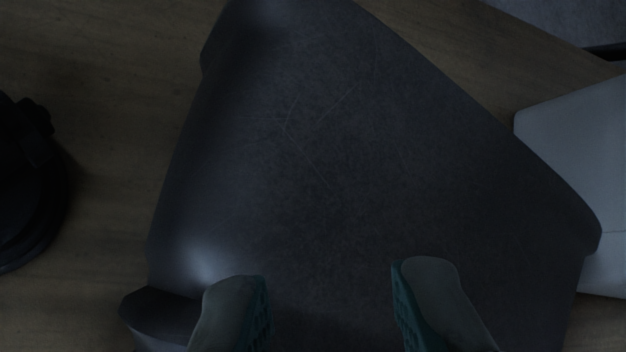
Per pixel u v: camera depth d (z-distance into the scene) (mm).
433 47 317
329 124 148
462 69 327
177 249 136
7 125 141
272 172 139
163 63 230
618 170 258
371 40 158
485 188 176
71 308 196
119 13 223
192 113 178
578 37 1646
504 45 352
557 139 301
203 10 244
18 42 200
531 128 323
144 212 215
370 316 145
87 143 208
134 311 139
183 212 140
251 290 95
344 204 146
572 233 202
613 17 1790
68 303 195
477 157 176
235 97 147
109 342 201
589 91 286
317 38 154
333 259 141
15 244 181
